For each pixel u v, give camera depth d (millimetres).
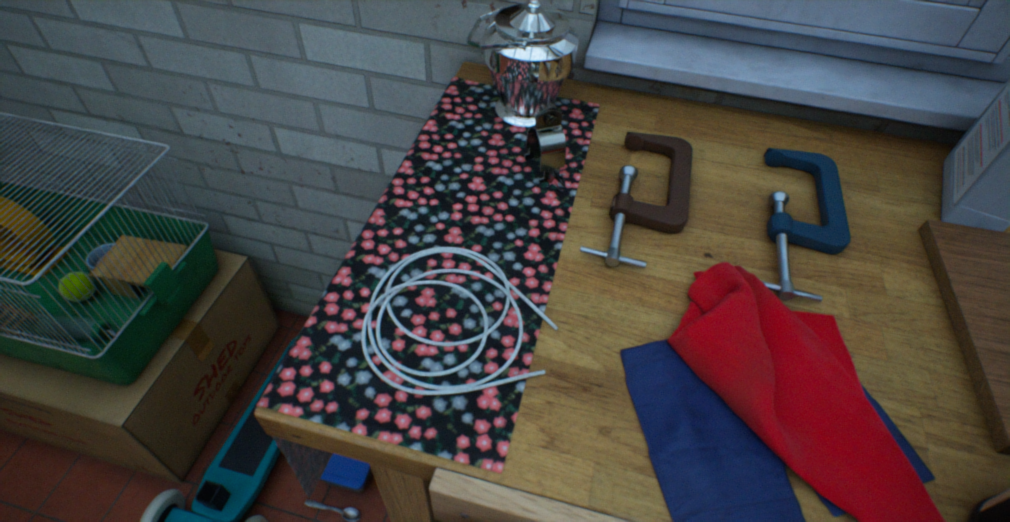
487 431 493
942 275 613
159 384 1169
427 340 547
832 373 536
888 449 489
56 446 1364
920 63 781
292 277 1495
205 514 1204
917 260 641
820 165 719
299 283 1508
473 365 535
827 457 482
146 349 1156
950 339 572
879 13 739
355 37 912
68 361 1090
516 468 473
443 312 573
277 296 1589
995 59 743
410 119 1006
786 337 550
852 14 748
